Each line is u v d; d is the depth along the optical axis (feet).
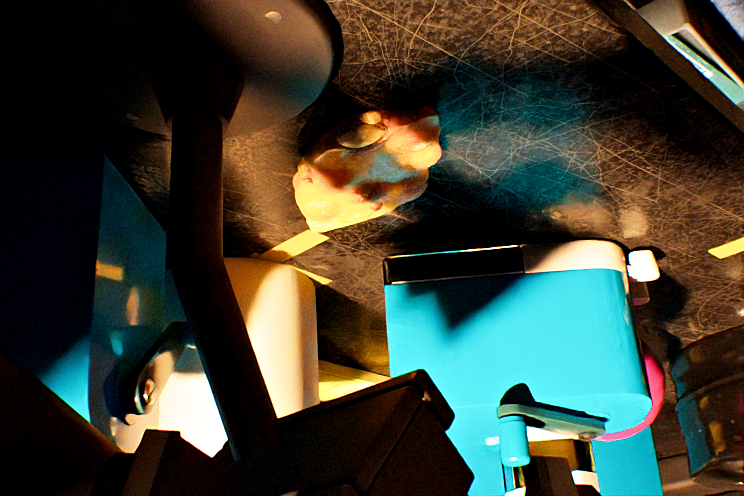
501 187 1.301
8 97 1.068
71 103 1.084
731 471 1.810
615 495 1.904
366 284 1.554
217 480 0.799
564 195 1.329
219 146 0.941
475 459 2.318
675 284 1.619
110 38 0.935
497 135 1.187
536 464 0.651
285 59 0.976
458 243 1.442
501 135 1.188
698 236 1.463
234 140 1.167
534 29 1.012
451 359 1.378
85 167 1.157
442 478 0.838
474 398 1.350
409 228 1.391
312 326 1.489
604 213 1.382
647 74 1.092
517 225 1.401
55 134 1.136
